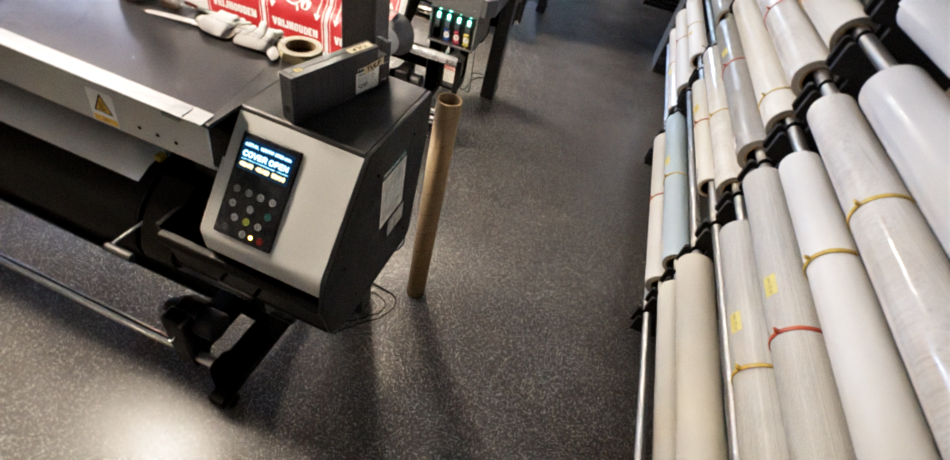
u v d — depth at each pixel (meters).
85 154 1.303
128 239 1.303
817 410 0.977
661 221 2.540
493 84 3.616
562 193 3.054
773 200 1.476
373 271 1.368
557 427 1.969
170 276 1.932
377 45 1.178
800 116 1.511
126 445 1.656
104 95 1.057
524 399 2.029
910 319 0.818
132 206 1.270
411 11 2.745
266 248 1.066
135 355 1.876
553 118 3.682
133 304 2.023
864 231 1.001
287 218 1.061
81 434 1.656
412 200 1.476
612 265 2.680
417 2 2.785
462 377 2.050
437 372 2.047
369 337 2.107
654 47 5.055
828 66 1.452
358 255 1.188
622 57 4.726
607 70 4.455
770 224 1.408
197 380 1.850
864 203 1.033
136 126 1.080
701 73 2.910
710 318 1.697
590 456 1.909
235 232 1.078
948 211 0.812
